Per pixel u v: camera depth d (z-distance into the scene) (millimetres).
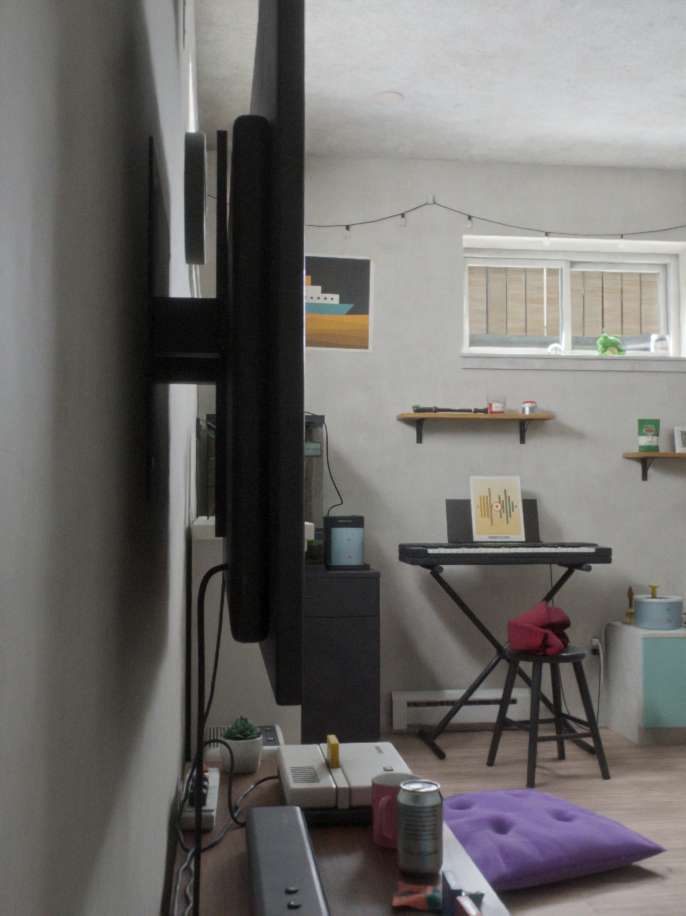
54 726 459
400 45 3414
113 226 711
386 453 4494
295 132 733
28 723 394
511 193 4611
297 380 726
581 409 4611
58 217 463
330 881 1446
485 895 1395
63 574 484
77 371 529
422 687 4472
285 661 717
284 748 1940
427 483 4511
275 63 755
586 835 2745
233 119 4082
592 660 4571
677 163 4620
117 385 746
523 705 4457
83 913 565
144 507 1039
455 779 3704
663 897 2610
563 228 4635
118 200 747
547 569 4562
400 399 4511
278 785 1929
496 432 4559
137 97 920
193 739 2540
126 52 806
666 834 3098
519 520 4410
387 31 3312
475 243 4724
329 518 4211
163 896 1478
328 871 1485
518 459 4566
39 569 417
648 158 4552
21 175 375
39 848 421
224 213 1171
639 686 4206
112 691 720
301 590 720
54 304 453
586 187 4656
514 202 4611
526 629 3687
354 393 4487
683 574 4639
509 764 3912
